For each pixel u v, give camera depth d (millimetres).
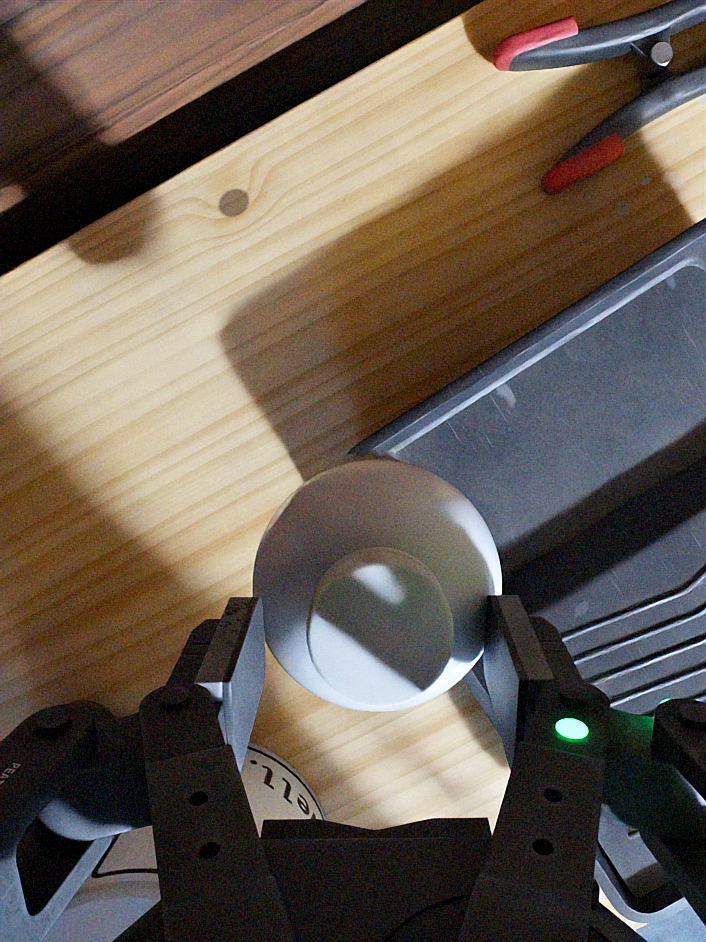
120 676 468
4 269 543
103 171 480
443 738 469
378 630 132
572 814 87
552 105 424
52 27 330
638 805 113
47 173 447
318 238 435
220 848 82
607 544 435
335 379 444
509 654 134
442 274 436
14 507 456
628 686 424
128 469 452
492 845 82
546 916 70
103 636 465
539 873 78
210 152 534
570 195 430
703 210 429
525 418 442
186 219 435
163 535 457
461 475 447
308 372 444
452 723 468
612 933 78
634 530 433
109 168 481
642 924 482
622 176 428
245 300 440
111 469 453
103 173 483
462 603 155
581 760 96
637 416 441
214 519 455
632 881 422
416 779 473
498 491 447
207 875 78
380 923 79
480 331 440
